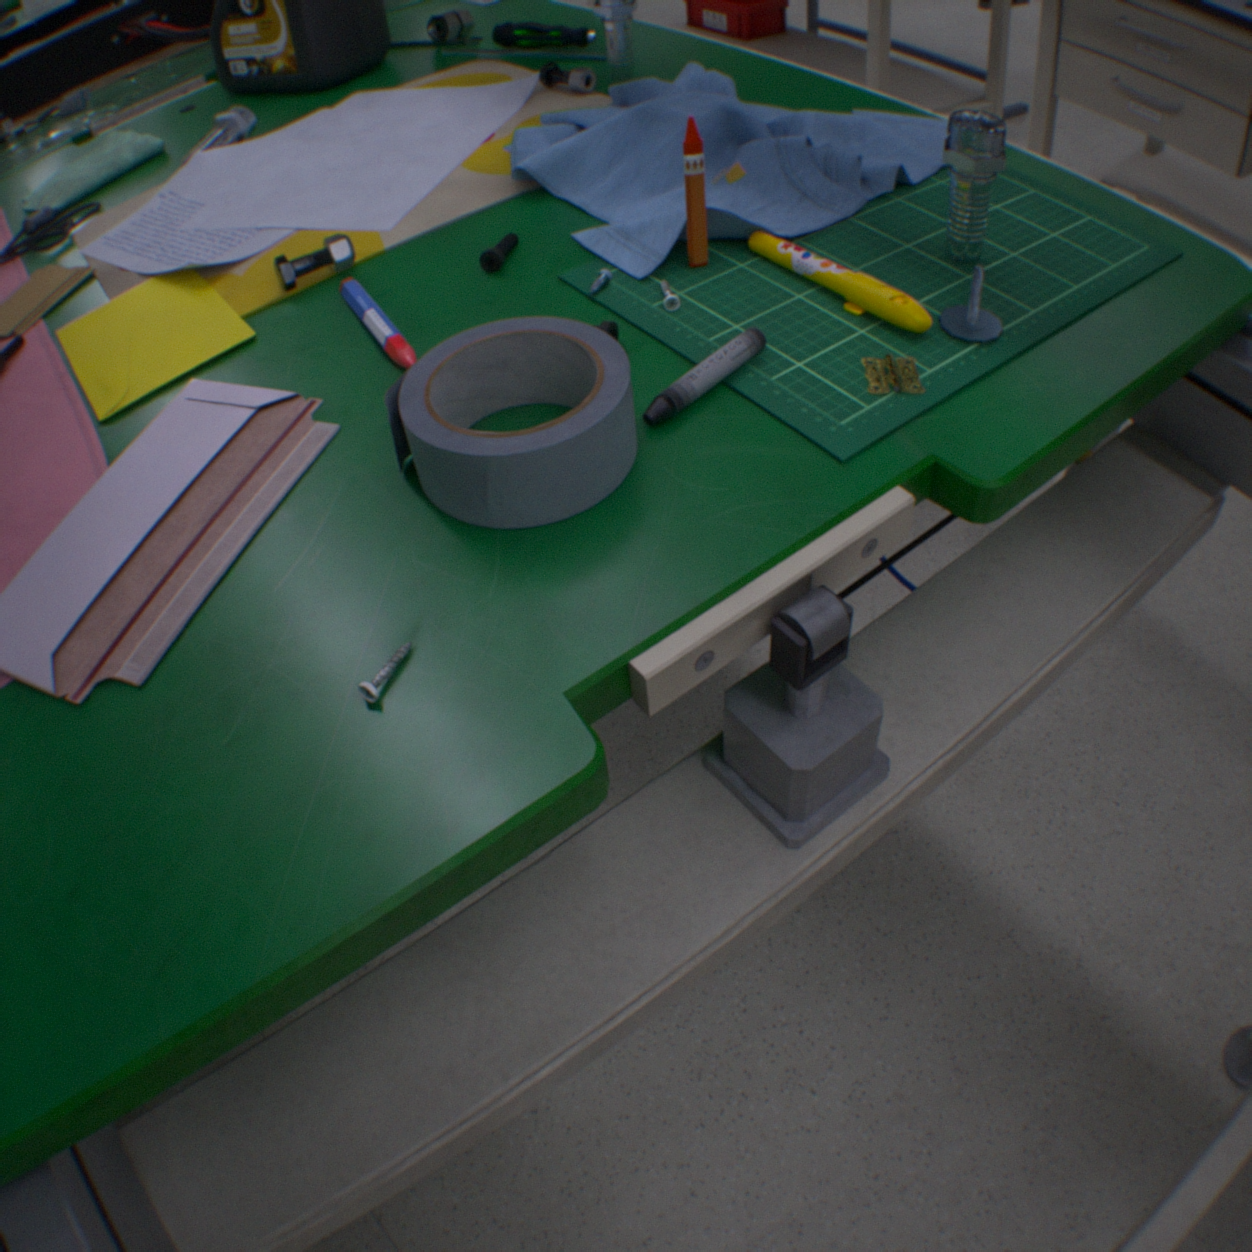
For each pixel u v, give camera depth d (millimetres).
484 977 461
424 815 367
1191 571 1450
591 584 436
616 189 671
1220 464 631
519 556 451
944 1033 1041
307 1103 422
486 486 444
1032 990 1060
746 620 425
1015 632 570
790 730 470
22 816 376
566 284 604
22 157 1000
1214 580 1434
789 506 459
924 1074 1013
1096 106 1616
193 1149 405
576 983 456
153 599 451
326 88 932
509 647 417
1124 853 1158
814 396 507
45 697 419
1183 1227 659
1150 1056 982
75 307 673
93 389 581
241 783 382
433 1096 423
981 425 488
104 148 889
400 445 492
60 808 378
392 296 615
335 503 486
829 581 452
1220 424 614
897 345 533
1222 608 1396
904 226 624
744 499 464
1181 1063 969
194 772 387
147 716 408
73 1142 306
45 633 439
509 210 681
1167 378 534
